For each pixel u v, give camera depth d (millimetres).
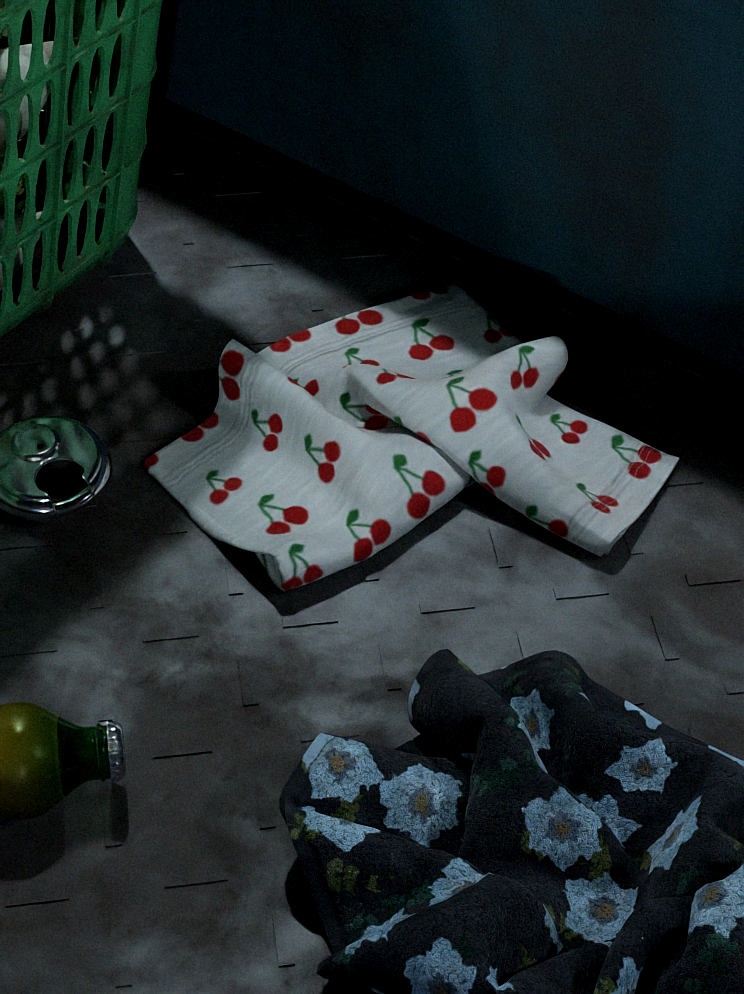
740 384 1063
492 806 819
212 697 900
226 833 848
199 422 1030
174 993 792
